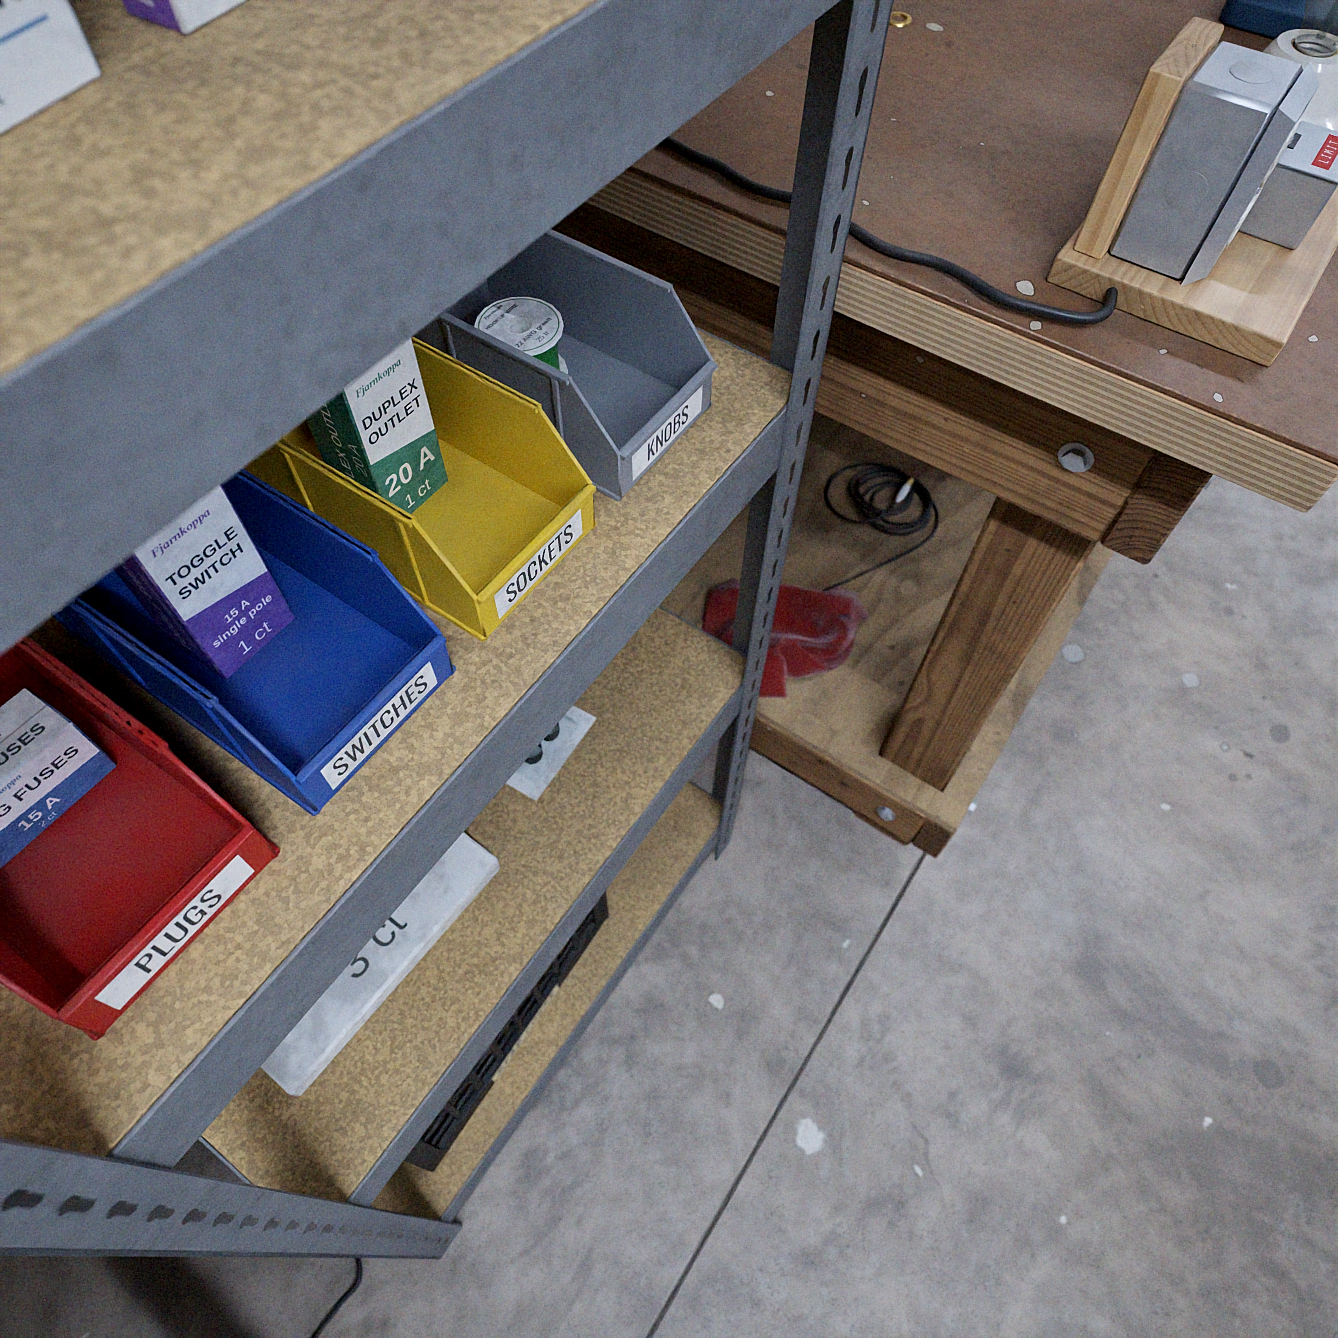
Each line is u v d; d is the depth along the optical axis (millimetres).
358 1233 738
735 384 637
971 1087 1183
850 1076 1188
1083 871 1336
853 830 1363
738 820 1368
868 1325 1053
